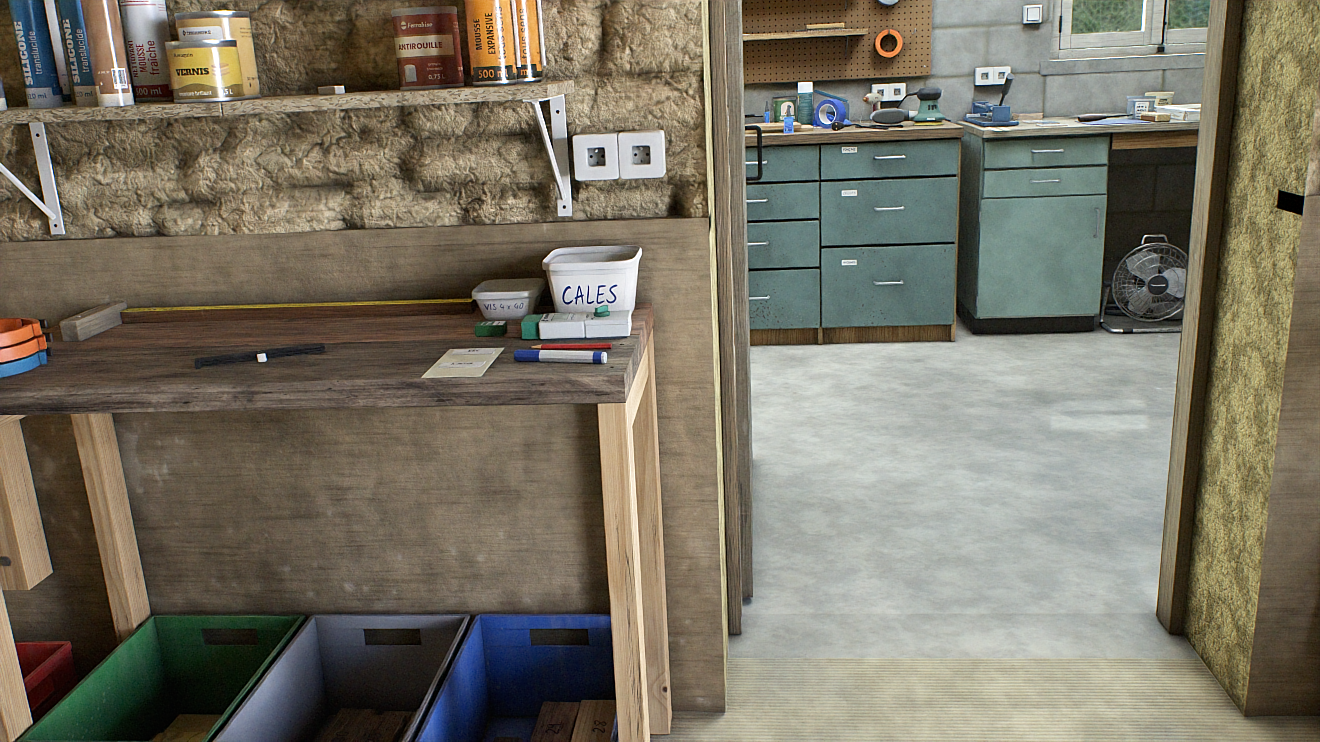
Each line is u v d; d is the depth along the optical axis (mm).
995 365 4201
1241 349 1960
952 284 4474
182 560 2084
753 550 2745
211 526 2057
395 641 2092
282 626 2067
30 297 1956
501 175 1837
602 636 2014
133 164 1897
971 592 2481
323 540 2044
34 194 1929
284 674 1921
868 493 3056
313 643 2048
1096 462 3201
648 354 1814
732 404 2204
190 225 1904
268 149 1861
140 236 1922
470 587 2045
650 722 2011
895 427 3572
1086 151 4347
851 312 4542
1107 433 3427
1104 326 4628
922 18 4747
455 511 2004
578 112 1790
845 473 3209
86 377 1558
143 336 1793
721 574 2025
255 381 1494
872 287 4505
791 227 4465
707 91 1872
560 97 1773
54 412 1526
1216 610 2093
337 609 2082
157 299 1936
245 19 1708
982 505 2943
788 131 4387
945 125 4395
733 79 2162
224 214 1891
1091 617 2348
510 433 1952
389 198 1865
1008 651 2234
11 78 1860
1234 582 2010
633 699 1587
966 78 4843
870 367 4254
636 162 1766
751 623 2395
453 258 1872
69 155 1901
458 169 1835
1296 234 1752
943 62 4831
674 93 1770
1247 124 1916
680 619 2027
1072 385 3916
